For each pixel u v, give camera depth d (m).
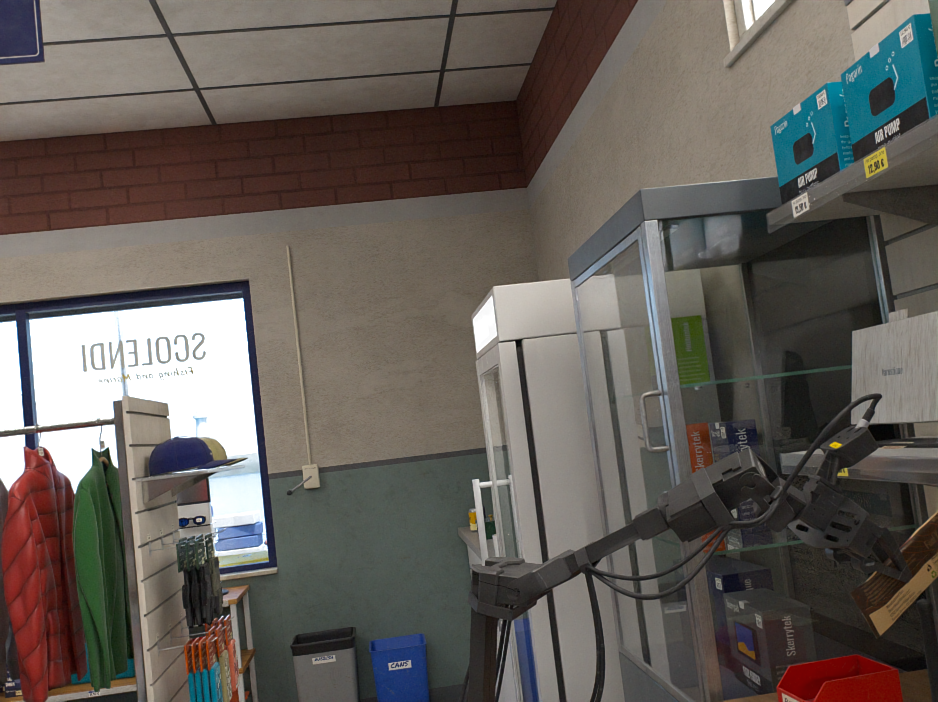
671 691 1.815
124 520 2.746
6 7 2.489
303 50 4.201
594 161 3.685
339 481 4.865
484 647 1.143
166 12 3.701
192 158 4.956
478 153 5.115
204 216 4.932
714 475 1.042
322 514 4.840
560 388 2.471
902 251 1.630
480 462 4.948
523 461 2.441
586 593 2.424
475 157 5.112
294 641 4.608
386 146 5.068
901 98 1.251
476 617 1.149
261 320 4.908
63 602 3.059
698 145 2.590
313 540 4.822
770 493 1.015
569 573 1.096
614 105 3.337
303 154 5.018
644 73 2.976
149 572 2.809
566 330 2.488
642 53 2.974
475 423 4.966
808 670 1.521
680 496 1.050
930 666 0.920
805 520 1.034
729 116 2.363
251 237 4.946
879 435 1.544
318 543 4.823
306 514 4.832
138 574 2.732
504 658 1.212
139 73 4.238
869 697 1.421
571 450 2.457
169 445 2.852
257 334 4.898
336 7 3.829
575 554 1.096
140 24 3.774
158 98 4.549
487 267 5.057
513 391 2.457
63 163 4.886
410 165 5.071
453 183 5.085
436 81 4.756
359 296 4.972
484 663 1.144
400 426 4.925
